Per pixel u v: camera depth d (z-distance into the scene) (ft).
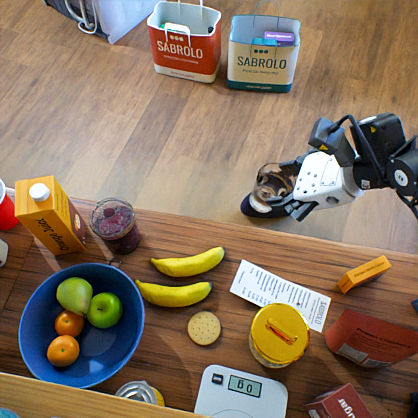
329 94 7.575
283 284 2.901
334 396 2.108
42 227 2.636
